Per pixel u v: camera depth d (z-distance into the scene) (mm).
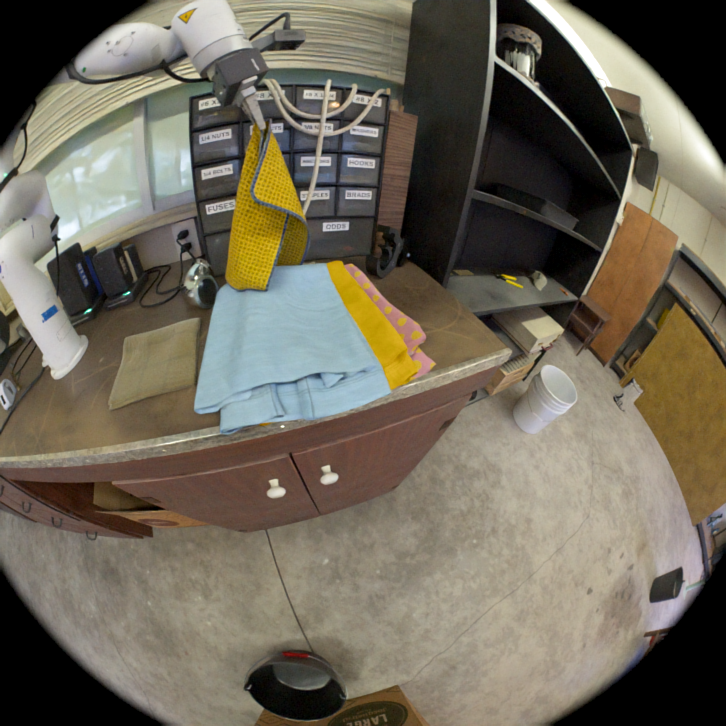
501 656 317
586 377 1650
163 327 317
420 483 1030
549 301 857
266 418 217
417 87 329
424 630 513
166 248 501
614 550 534
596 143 444
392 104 366
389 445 442
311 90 245
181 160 407
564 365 1739
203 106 193
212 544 711
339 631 516
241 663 307
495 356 340
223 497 371
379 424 348
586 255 861
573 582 508
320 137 305
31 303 120
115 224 395
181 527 721
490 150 565
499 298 778
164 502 318
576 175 641
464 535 836
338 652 435
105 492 449
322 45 234
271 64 246
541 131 391
